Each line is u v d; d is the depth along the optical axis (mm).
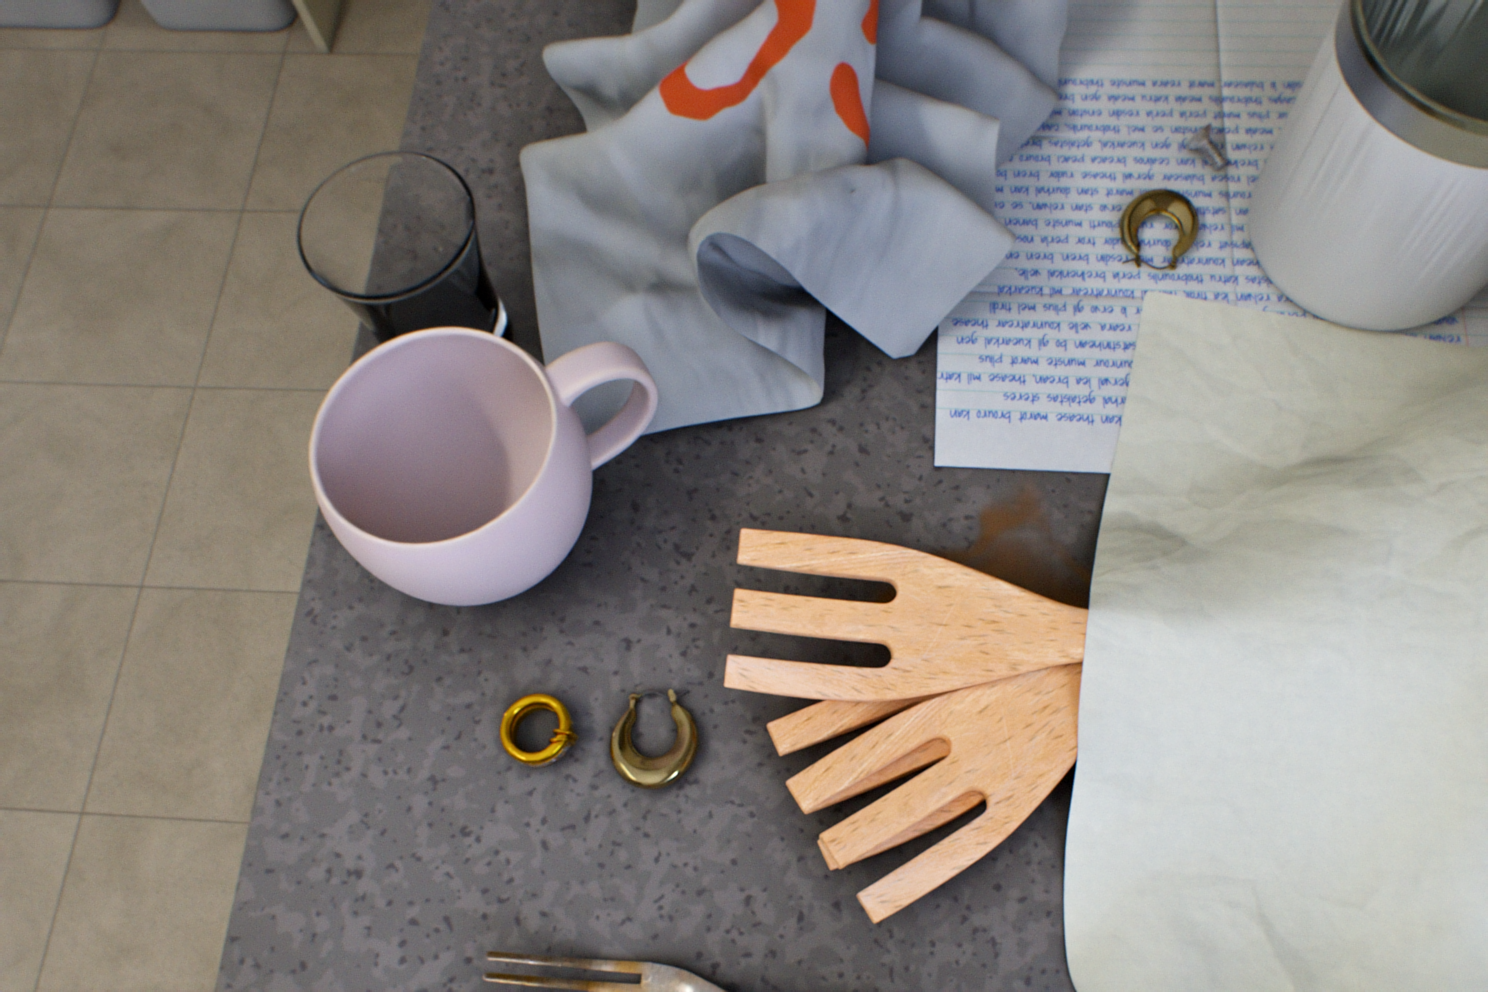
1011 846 329
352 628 360
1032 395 374
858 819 316
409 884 334
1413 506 310
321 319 1505
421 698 352
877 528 362
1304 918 317
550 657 354
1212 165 397
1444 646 299
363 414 339
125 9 1699
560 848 335
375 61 1643
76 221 1578
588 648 354
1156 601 318
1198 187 397
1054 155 404
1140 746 320
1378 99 301
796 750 330
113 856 1287
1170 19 421
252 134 1612
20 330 1524
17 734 1340
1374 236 332
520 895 331
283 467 1436
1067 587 353
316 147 1598
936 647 324
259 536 1407
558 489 313
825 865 330
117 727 1336
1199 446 364
